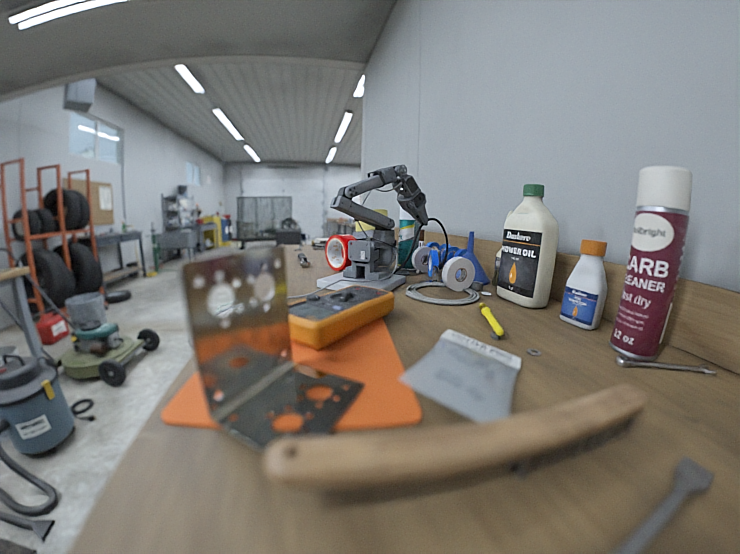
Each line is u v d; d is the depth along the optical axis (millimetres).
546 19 431
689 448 122
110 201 3757
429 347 309
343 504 123
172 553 81
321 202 12083
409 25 1153
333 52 1895
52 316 1735
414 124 1214
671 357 251
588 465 134
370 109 2031
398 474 111
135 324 2307
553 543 92
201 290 159
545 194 540
